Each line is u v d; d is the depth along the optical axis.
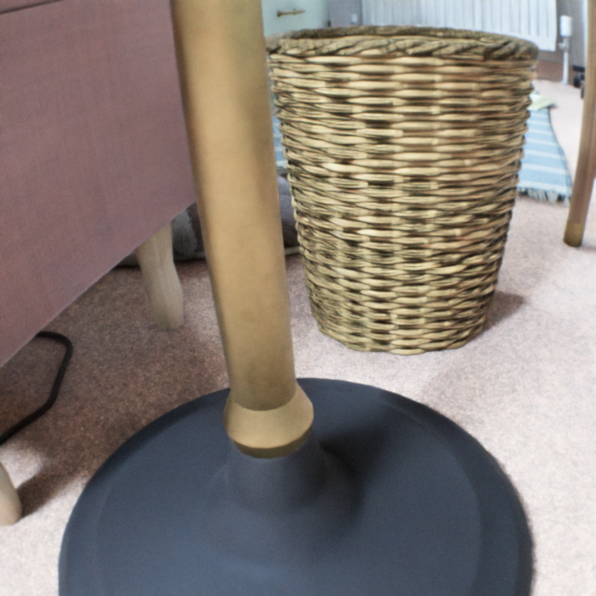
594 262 0.536
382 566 0.229
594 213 0.648
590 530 0.270
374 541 0.239
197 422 0.326
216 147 0.147
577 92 1.495
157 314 0.468
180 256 0.589
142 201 0.356
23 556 0.279
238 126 0.144
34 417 0.384
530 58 0.296
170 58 0.353
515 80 0.300
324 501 0.234
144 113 0.339
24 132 0.242
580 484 0.301
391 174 0.334
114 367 0.439
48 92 0.251
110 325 0.495
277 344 0.191
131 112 0.325
